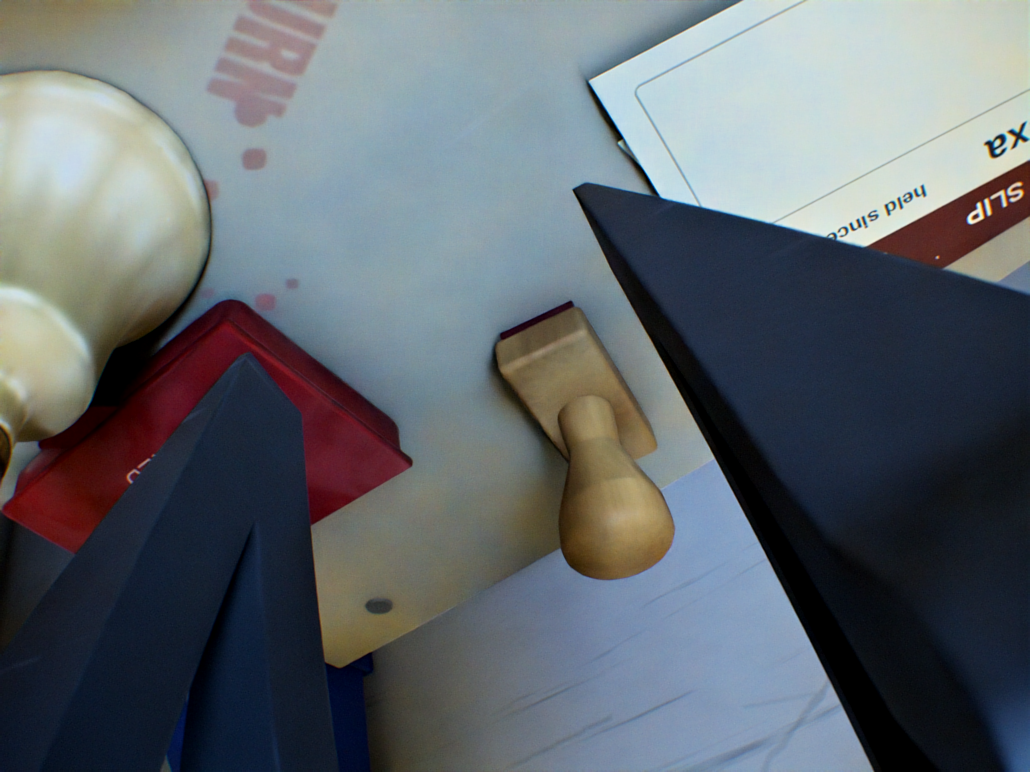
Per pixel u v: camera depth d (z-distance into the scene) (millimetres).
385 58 183
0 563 978
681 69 193
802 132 209
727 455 69
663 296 59
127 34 166
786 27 187
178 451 78
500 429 276
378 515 297
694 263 61
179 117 183
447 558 321
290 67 180
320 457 248
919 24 190
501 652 441
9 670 59
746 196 222
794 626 353
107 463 234
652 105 199
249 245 212
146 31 166
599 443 236
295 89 185
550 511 311
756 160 214
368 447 248
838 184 223
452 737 432
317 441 243
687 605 390
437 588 335
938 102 207
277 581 82
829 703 326
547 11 182
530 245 228
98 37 164
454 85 191
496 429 276
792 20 186
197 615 69
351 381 251
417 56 185
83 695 53
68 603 63
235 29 171
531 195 217
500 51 187
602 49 191
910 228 238
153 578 65
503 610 454
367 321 236
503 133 203
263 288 222
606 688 394
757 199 223
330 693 363
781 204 225
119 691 57
